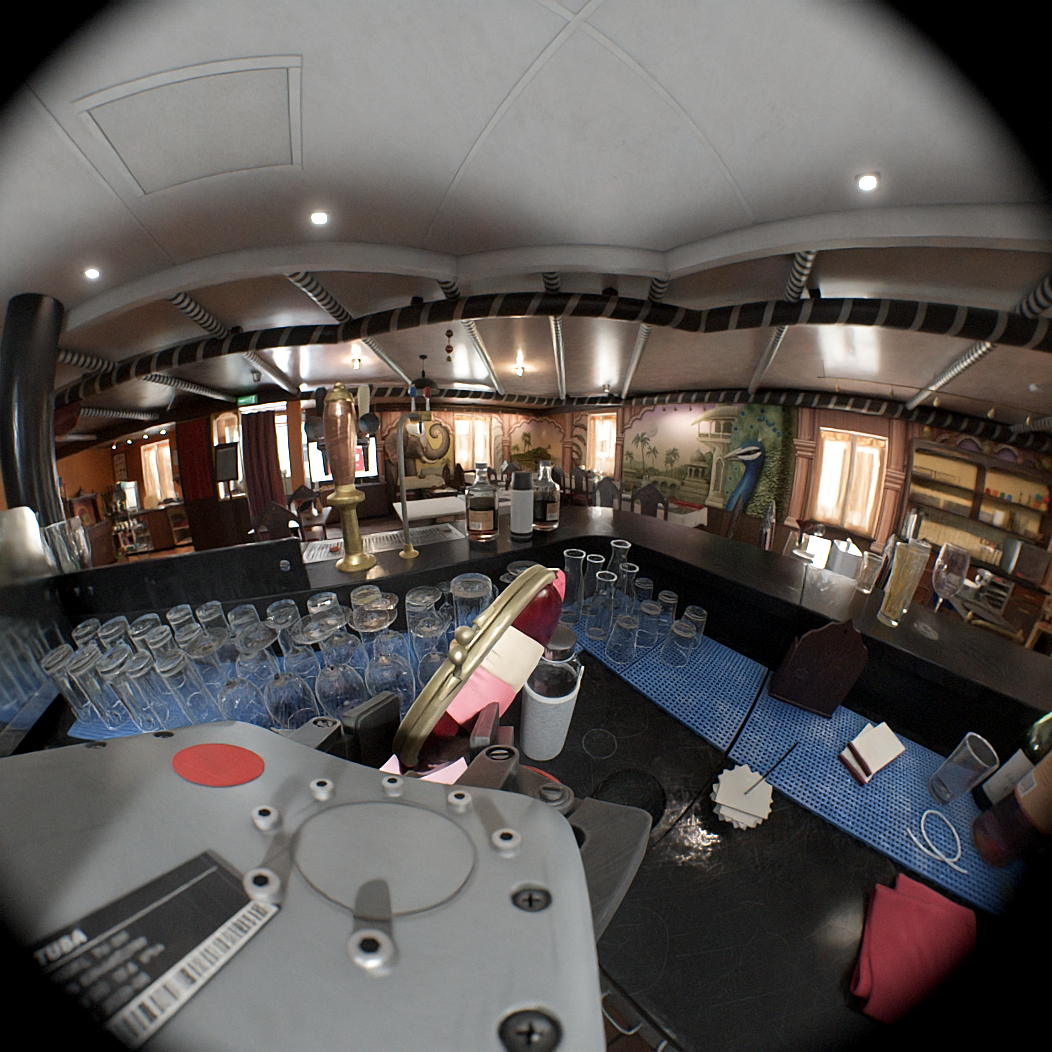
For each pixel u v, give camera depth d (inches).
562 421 241.16
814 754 5.80
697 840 5.25
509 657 4.25
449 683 3.28
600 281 44.27
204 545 100.60
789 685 10.54
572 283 46.63
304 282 32.47
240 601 15.43
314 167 11.43
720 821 5.66
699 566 21.70
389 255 32.35
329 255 27.71
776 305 27.39
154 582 11.00
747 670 14.79
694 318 43.62
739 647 17.88
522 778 2.28
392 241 30.93
